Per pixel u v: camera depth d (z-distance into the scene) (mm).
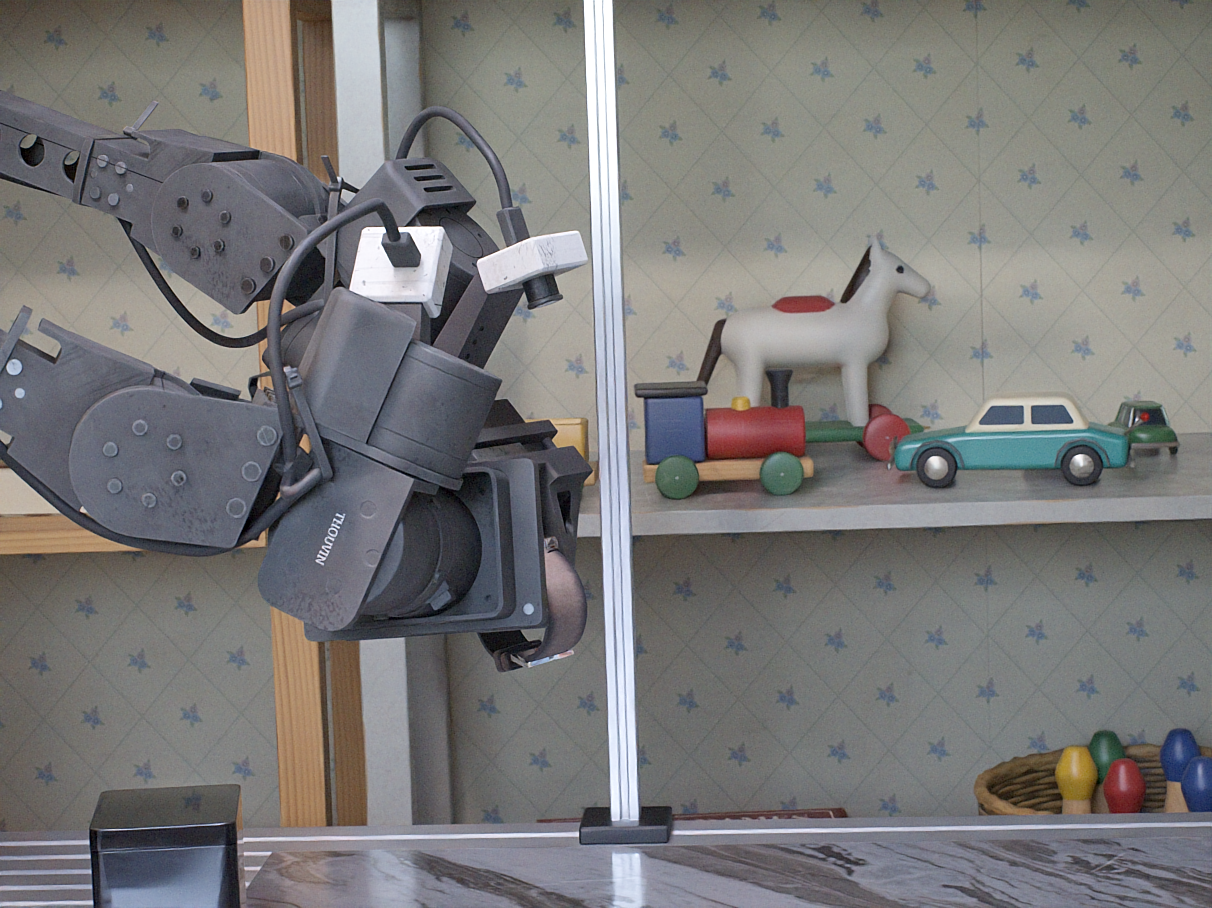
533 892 1913
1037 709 2699
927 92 2637
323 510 1189
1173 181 2641
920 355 2664
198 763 2721
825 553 2686
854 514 2260
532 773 2716
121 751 2722
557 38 2638
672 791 2715
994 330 2660
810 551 2686
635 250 2658
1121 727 2699
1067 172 2642
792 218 2652
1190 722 2697
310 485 1173
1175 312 2654
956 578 2686
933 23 2629
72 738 2721
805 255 2656
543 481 1434
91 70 2650
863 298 2530
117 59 2648
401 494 1181
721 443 2337
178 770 2722
